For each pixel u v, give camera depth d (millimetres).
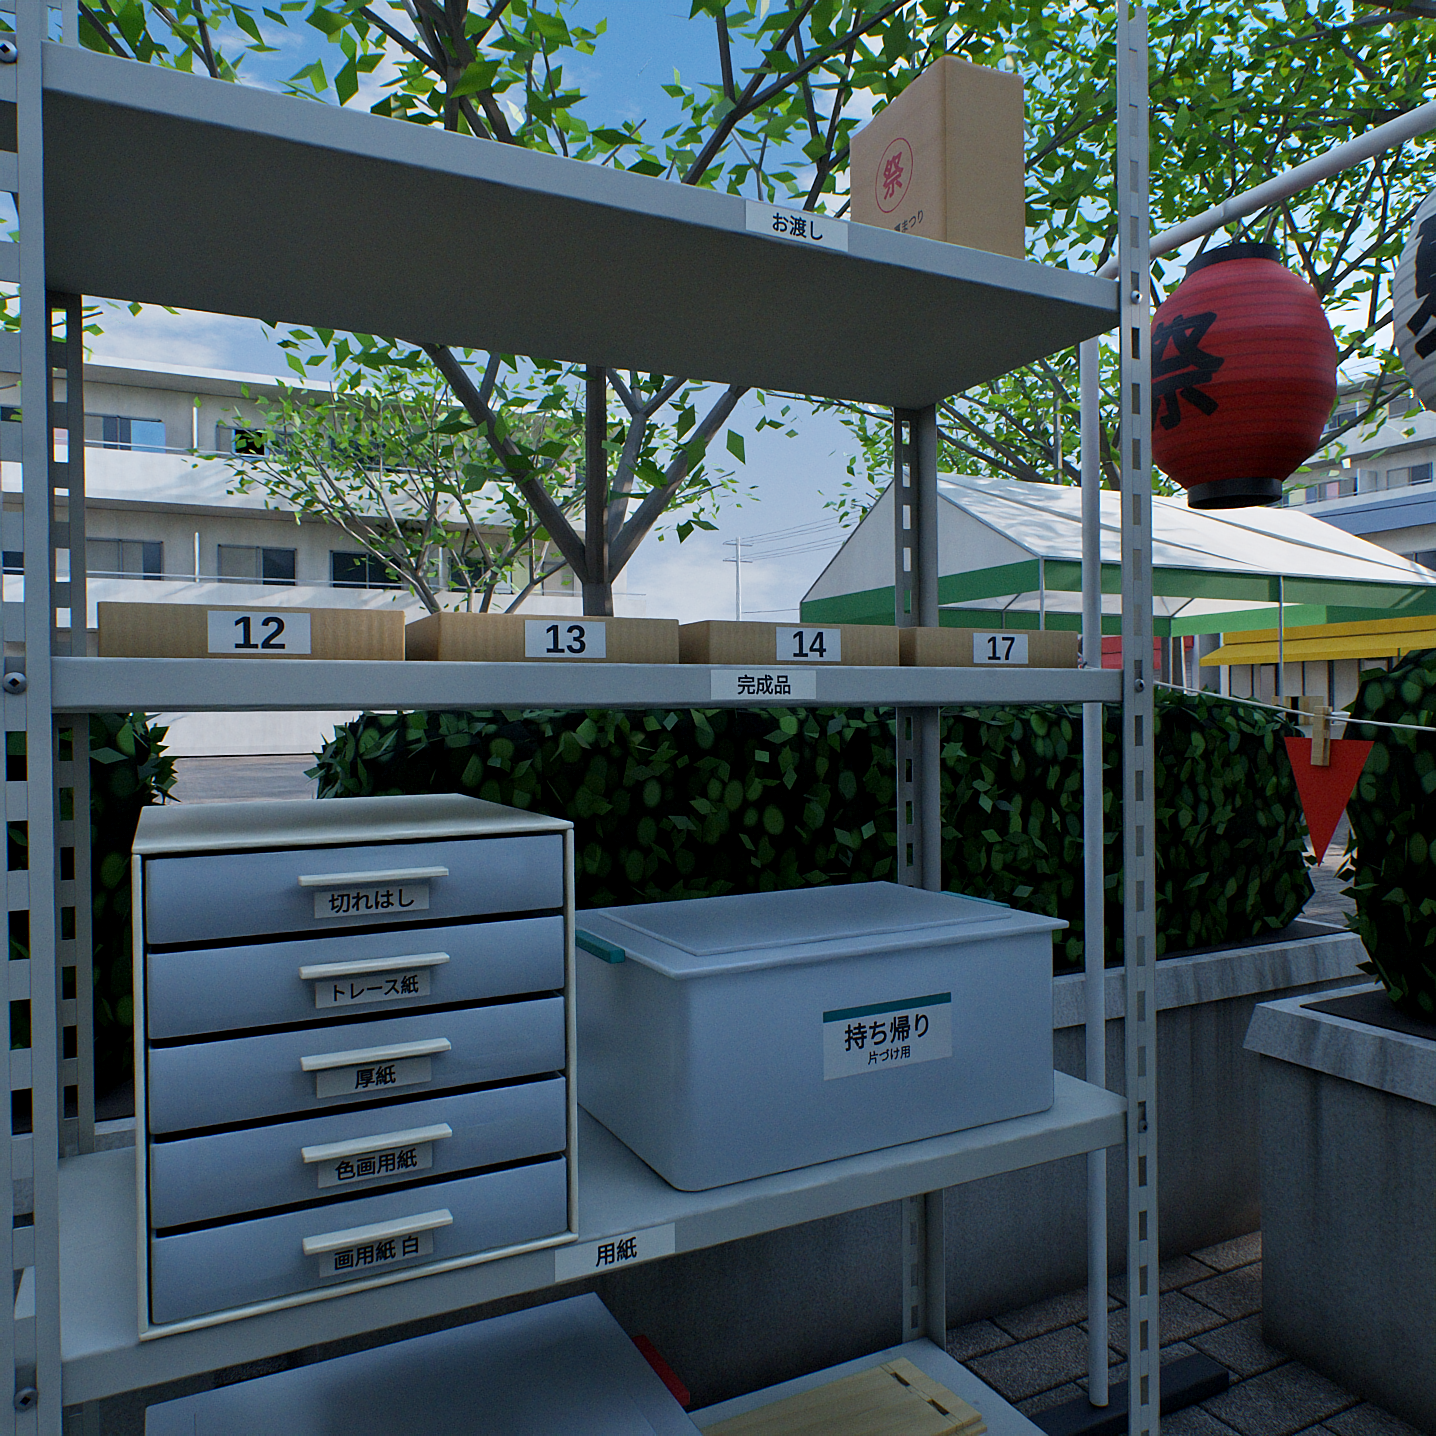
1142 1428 1010
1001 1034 981
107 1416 1092
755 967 858
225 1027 671
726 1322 1398
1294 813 1975
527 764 1315
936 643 944
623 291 937
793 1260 1441
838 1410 1134
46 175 728
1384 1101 1361
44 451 626
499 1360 979
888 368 1155
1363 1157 1386
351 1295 706
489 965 743
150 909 653
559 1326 1032
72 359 933
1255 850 1912
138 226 804
